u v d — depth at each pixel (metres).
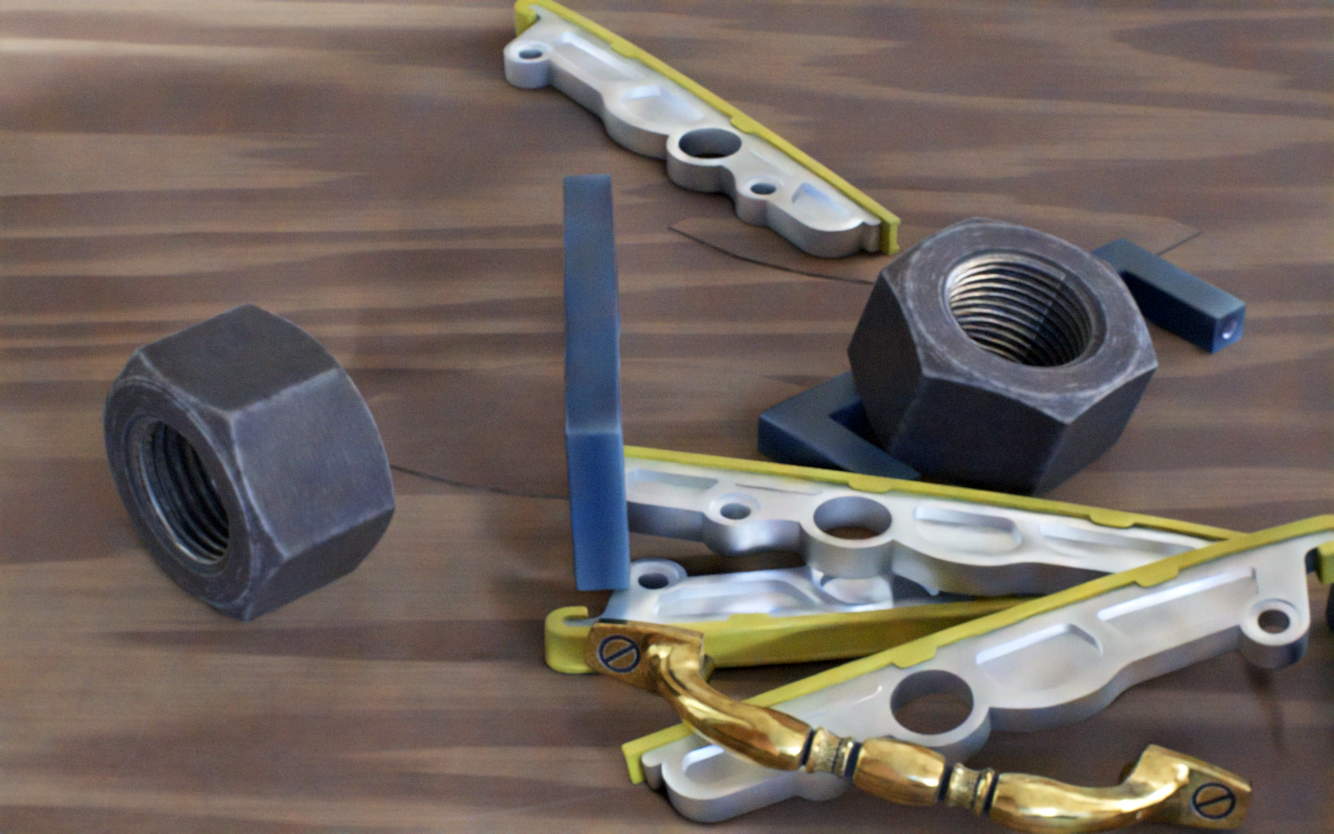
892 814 0.523
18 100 0.719
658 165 0.700
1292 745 0.540
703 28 0.755
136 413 0.551
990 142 0.712
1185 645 0.524
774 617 0.551
